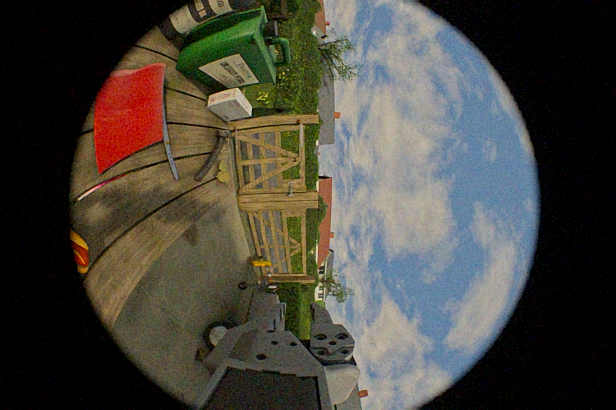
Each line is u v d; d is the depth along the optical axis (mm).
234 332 50
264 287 1889
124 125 61
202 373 385
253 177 1976
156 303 442
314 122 1717
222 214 1658
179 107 181
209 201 354
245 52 152
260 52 164
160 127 138
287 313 2233
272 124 1707
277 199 2140
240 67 205
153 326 303
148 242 139
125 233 92
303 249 2691
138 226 121
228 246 1748
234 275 1792
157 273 557
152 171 152
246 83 298
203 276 1104
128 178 99
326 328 56
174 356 283
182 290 761
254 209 2194
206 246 1254
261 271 3153
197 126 265
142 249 122
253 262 2473
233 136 1713
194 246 1059
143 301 337
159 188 174
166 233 188
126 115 57
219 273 1415
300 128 1720
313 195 2133
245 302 1964
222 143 371
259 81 301
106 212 55
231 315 1419
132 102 56
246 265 2301
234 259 1877
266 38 161
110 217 63
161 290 540
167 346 298
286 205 2183
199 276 1042
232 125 1668
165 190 190
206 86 245
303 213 2382
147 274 463
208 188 348
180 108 185
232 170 1945
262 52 167
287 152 1847
